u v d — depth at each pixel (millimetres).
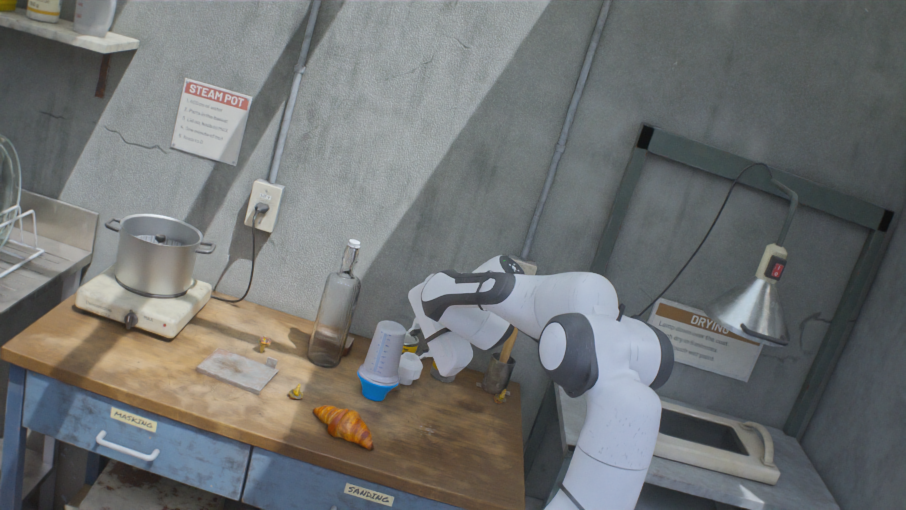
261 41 2031
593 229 2122
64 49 2057
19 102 2102
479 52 2013
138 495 2049
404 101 2056
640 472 1177
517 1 1974
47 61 2068
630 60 1999
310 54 2034
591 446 1181
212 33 2030
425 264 2171
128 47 1983
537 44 2000
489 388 2131
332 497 1687
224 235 2178
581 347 1187
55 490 2442
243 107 2075
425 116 2064
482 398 2097
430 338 1769
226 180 2135
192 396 1696
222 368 1819
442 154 2089
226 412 1681
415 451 1765
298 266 2191
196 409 1655
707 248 2120
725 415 2231
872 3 1921
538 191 2102
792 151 2038
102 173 2147
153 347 1832
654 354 1246
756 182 2029
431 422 1904
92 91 2085
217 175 2133
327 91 2058
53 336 1733
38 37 2051
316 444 1675
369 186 2121
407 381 2039
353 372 2022
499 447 1886
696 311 2157
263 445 1651
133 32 2038
